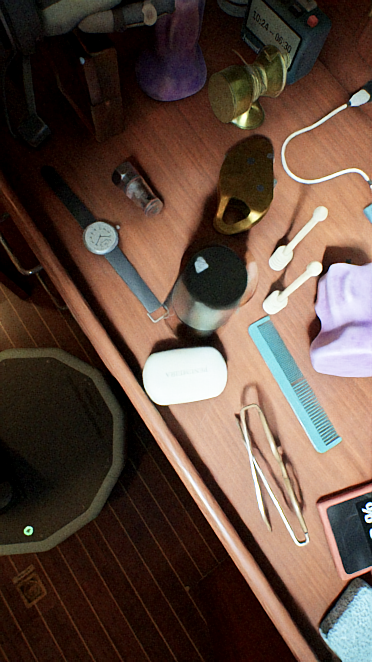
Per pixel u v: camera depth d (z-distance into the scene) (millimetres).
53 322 1131
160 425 305
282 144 429
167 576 995
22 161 378
